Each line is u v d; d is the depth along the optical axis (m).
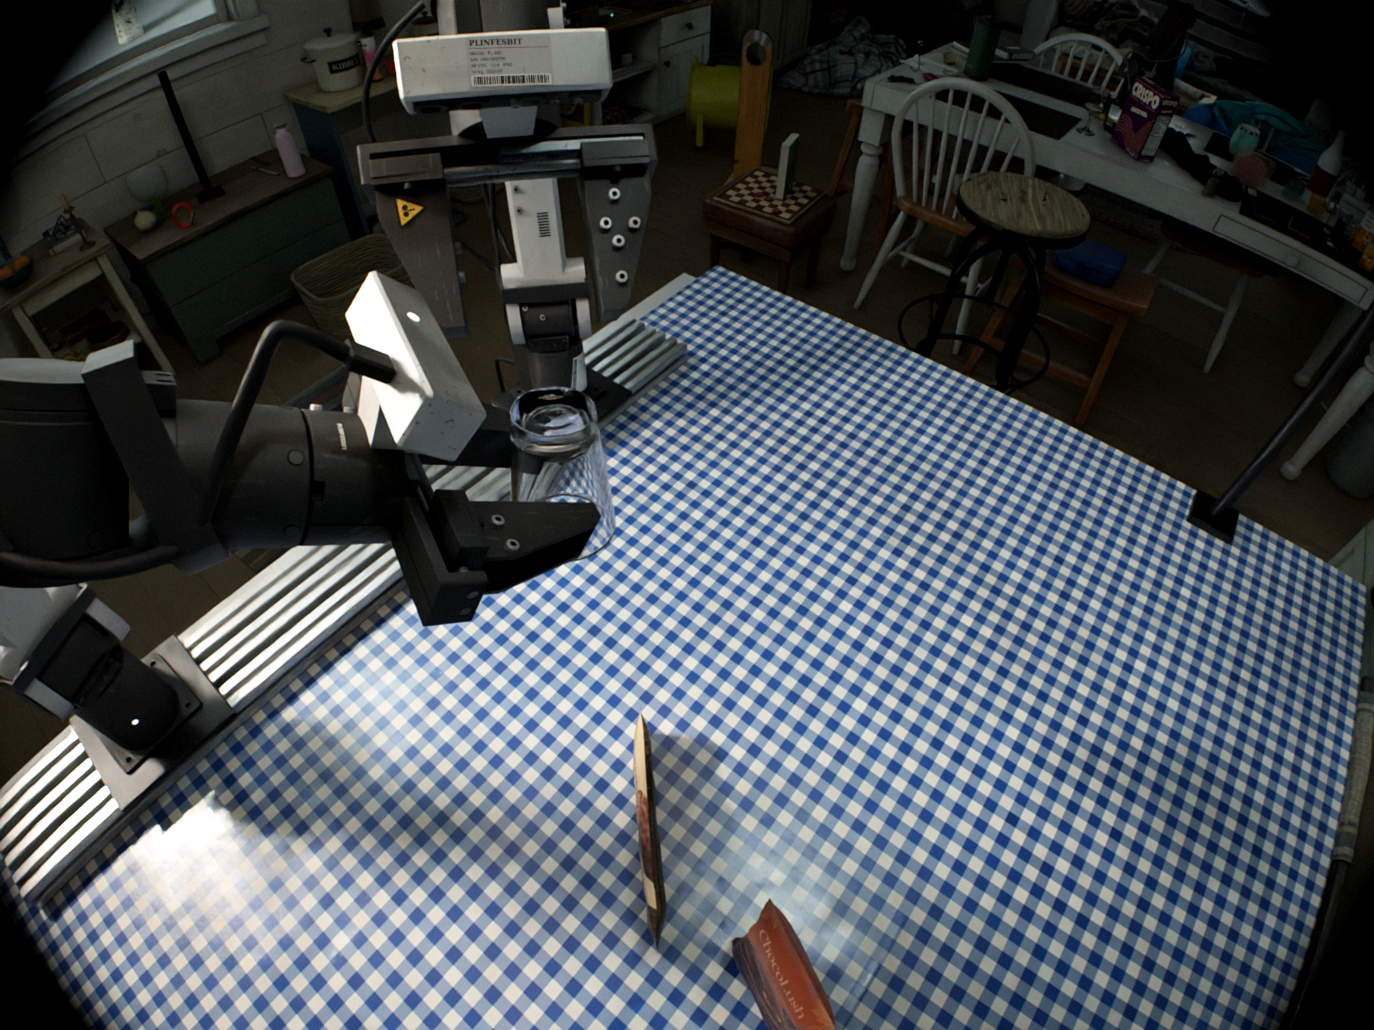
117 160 2.078
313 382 2.299
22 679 0.428
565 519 0.320
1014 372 2.420
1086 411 2.216
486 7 0.303
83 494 0.203
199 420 0.229
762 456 0.860
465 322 0.336
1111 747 0.629
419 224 0.320
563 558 0.333
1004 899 0.545
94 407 0.200
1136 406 2.332
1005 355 2.139
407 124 2.941
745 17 3.794
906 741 0.633
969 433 0.896
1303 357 2.600
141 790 0.541
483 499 0.765
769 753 0.623
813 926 0.533
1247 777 0.607
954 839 0.577
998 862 0.564
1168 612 0.726
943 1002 0.497
